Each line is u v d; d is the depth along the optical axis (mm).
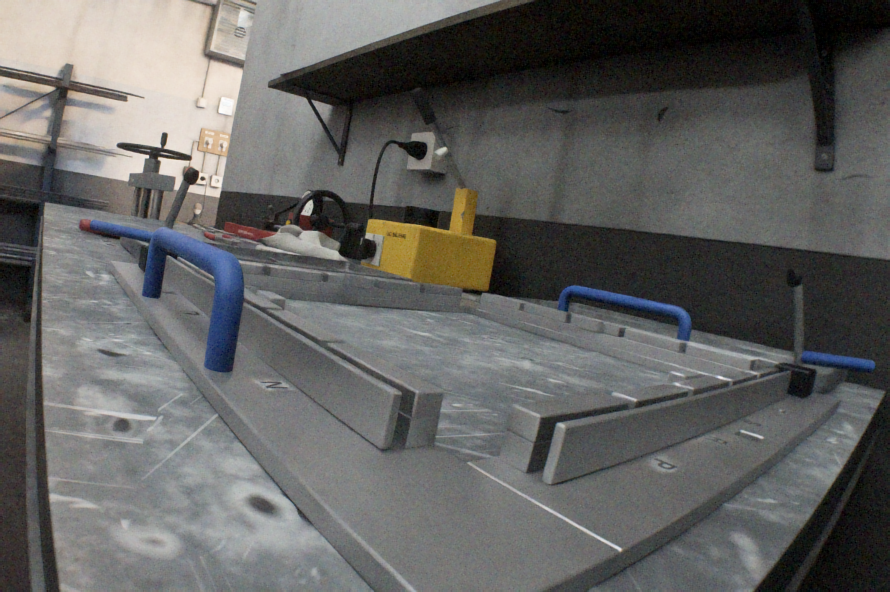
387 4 1408
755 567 102
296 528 117
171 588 87
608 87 789
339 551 108
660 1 572
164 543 101
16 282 3565
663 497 133
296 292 490
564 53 827
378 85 1272
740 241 578
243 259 593
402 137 1270
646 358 400
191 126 4098
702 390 212
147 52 3876
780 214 533
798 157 516
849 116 457
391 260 846
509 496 131
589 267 785
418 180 1195
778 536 117
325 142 1602
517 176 943
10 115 3448
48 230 687
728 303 581
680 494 135
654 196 700
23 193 3337
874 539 345
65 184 3684
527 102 941
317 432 161
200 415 178
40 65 3512
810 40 432
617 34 702
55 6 3511
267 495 131
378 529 108
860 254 436
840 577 364
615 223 754
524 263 902
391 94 1334
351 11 1580
